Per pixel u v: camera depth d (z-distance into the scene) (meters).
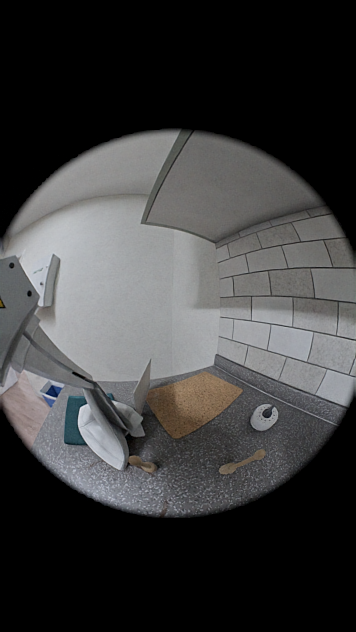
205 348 0.522
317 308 0.060
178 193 0.114
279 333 0.183
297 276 0.103
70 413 0.076
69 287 0.520
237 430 0.105
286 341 0.159
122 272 0.711
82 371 0.083
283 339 0.169
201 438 0.109
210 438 0.105
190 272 0.616
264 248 0.177
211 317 0.478
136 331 0.813
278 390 0.143
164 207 0.174
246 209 0.112
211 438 0.104
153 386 0.299
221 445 0.079
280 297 0.173
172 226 0.282
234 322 0.349
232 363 0.342
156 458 0.061
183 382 0.322
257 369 0.243
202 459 0.056
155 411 0.191
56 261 0.344
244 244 0.242
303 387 0.067
